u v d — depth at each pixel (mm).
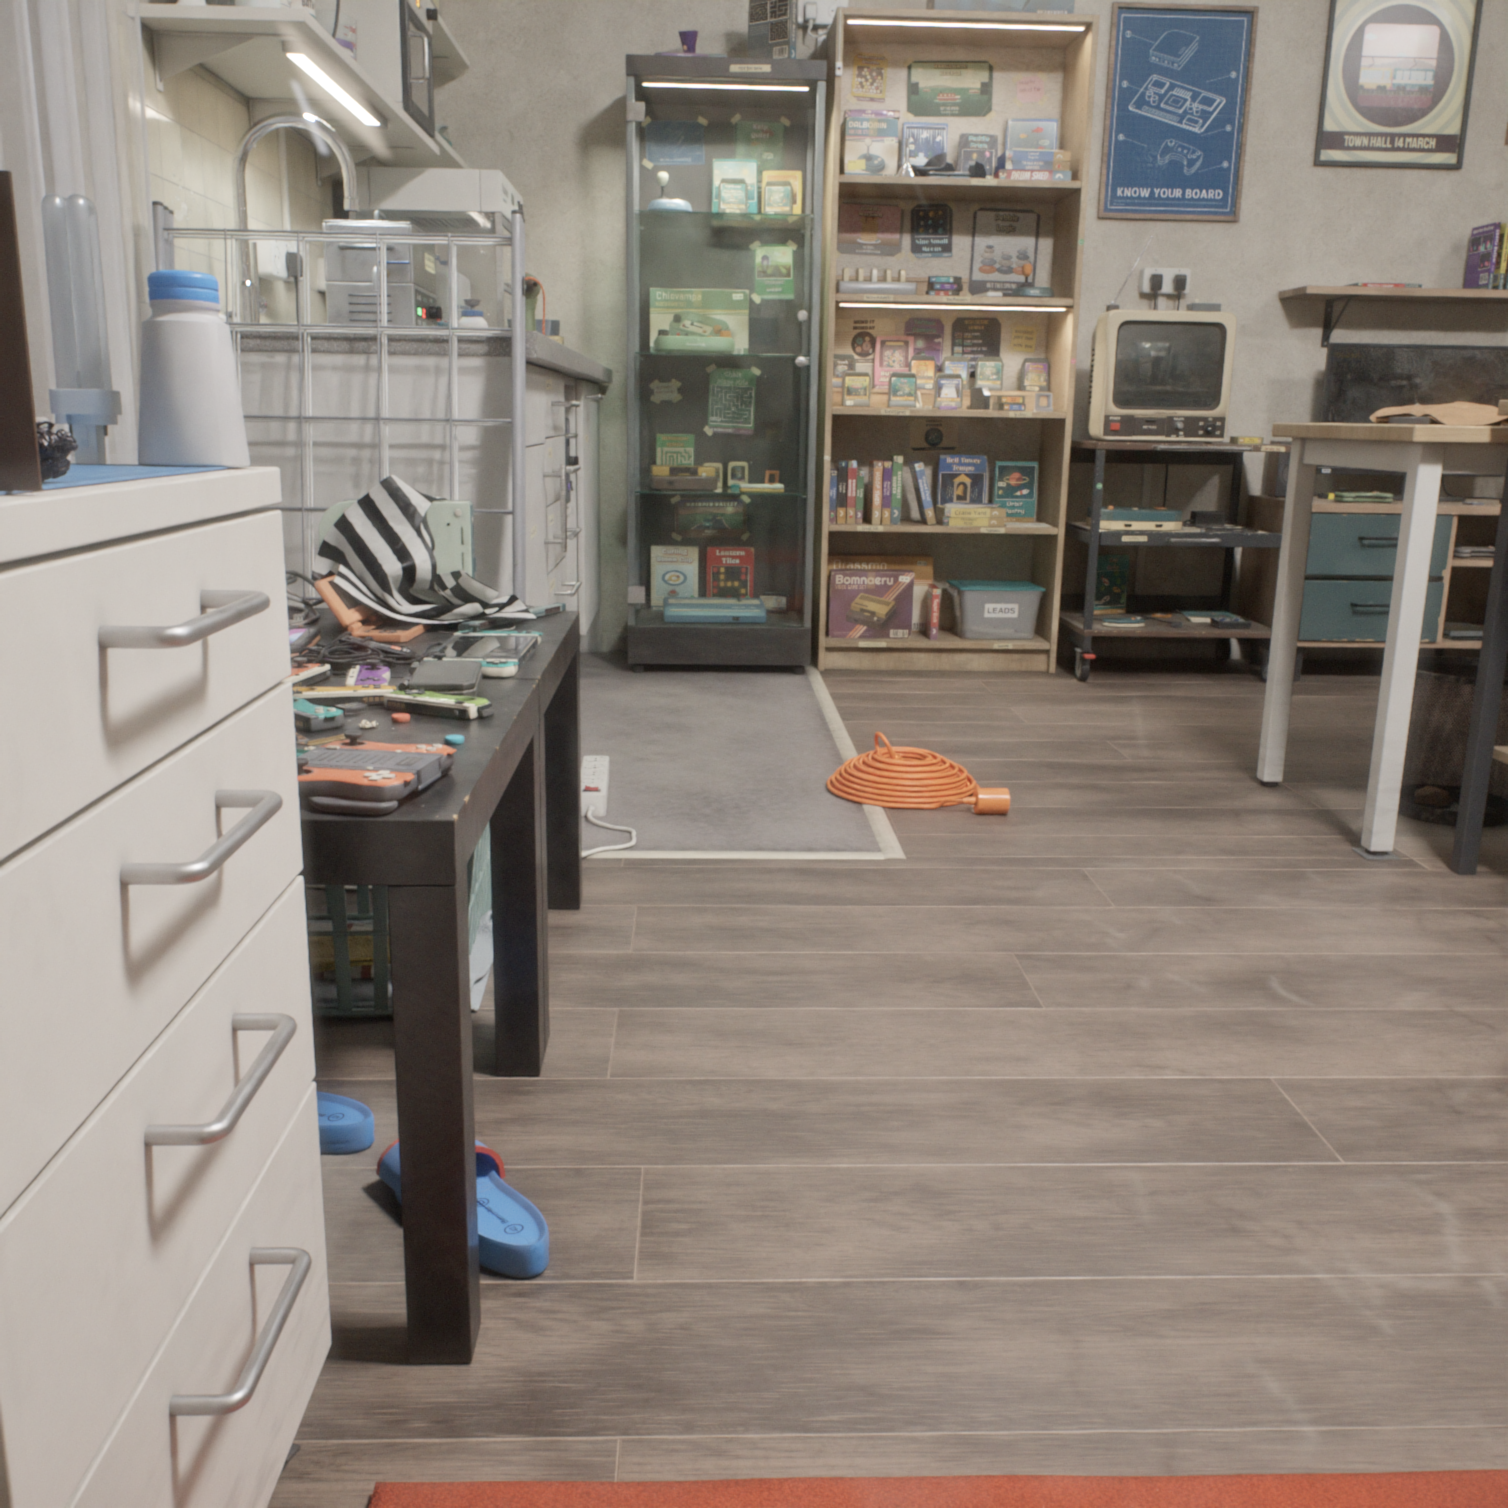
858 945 2020
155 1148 677
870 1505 968
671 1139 1471
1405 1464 1030
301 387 2185
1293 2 4101
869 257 4190
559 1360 1126
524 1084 1585
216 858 653
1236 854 2478
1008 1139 1483
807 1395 1090
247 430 2265
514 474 2209
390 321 2670
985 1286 1232
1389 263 4284
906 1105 1553
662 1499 969
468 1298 1104
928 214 4166
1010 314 4244
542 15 4030
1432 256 4284
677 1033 1722
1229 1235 1316
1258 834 2602
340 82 2517
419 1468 1008
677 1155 1439
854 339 4242
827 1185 1389
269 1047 750
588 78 4074
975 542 4401
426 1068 1057
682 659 4079
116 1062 630
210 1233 755
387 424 2246
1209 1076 1635
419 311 2711
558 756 2086
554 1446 1032
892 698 3797
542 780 1600
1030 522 4267
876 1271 1250
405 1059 1055
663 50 4065
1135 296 4277
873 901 2204
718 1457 1024
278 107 2721
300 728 1287
